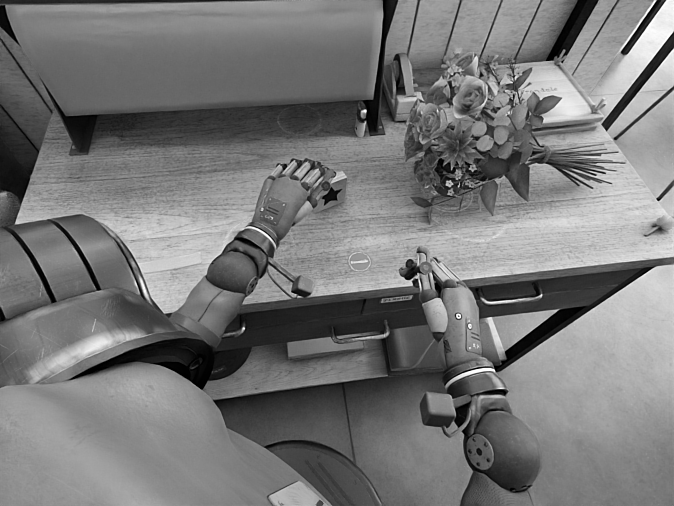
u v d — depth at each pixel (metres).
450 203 0.800
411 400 1.462
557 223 0.783
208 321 0.520
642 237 0.772
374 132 0.896
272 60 0.717
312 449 1.127
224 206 0.773
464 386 0.418
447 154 0.634
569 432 1.427
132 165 0.820
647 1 0.978
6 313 0.180
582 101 0.928
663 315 1.688
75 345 0.171
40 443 0.118
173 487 0.124
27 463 0.114
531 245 0.752
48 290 0.195
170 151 0.845
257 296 0.674
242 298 0.558
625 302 1.713
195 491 0.132
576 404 1.479
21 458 0.115
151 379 0.170
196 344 0.222
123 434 0.139
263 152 0.855
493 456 0.374
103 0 0.616
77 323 0.178
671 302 1.722
